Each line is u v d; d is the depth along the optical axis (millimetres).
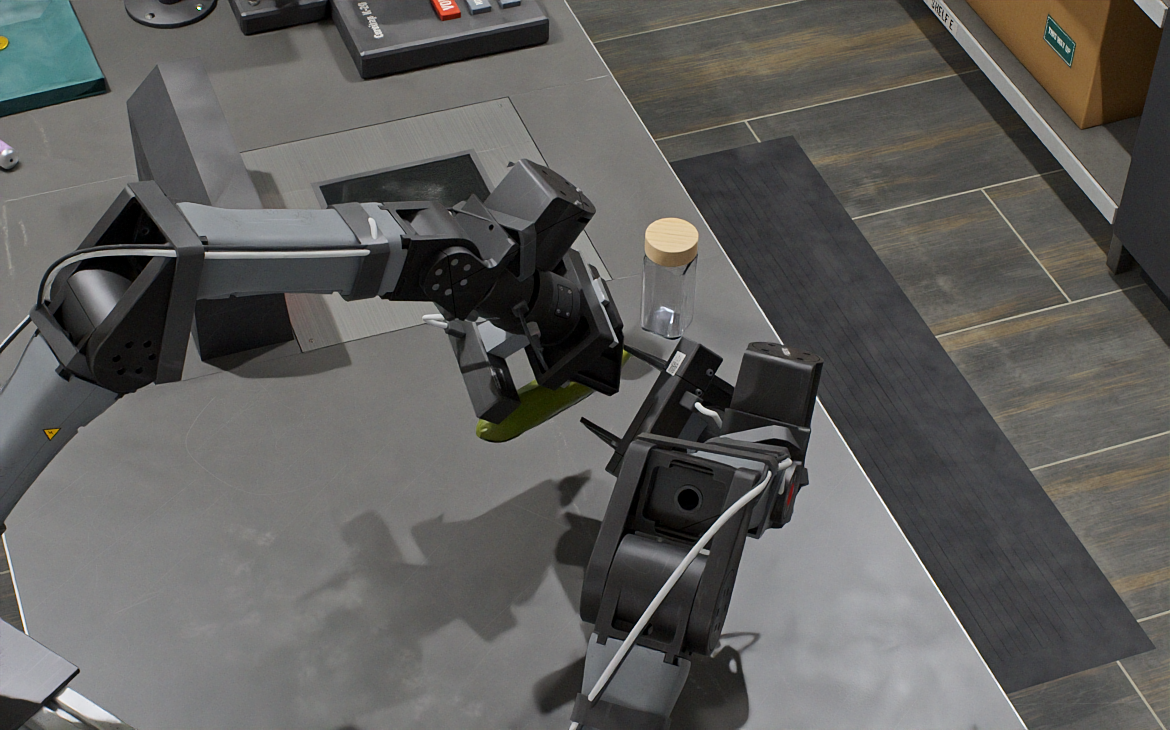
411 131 2243
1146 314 3427
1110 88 3528
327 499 1871
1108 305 3440
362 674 1735
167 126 2030
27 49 2328
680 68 3877
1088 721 2852
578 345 1731
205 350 1985
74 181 2176
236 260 1515
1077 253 3530
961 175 3671
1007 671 2906
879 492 3137
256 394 1962
